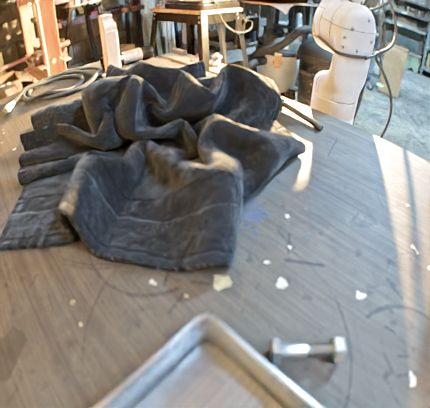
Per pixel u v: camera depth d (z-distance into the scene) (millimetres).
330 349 143
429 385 124
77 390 133
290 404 121
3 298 172
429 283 180
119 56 546
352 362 145
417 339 149
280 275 195
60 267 197
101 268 199
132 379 117
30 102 471
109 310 174
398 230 224
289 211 244
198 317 142
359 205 249
